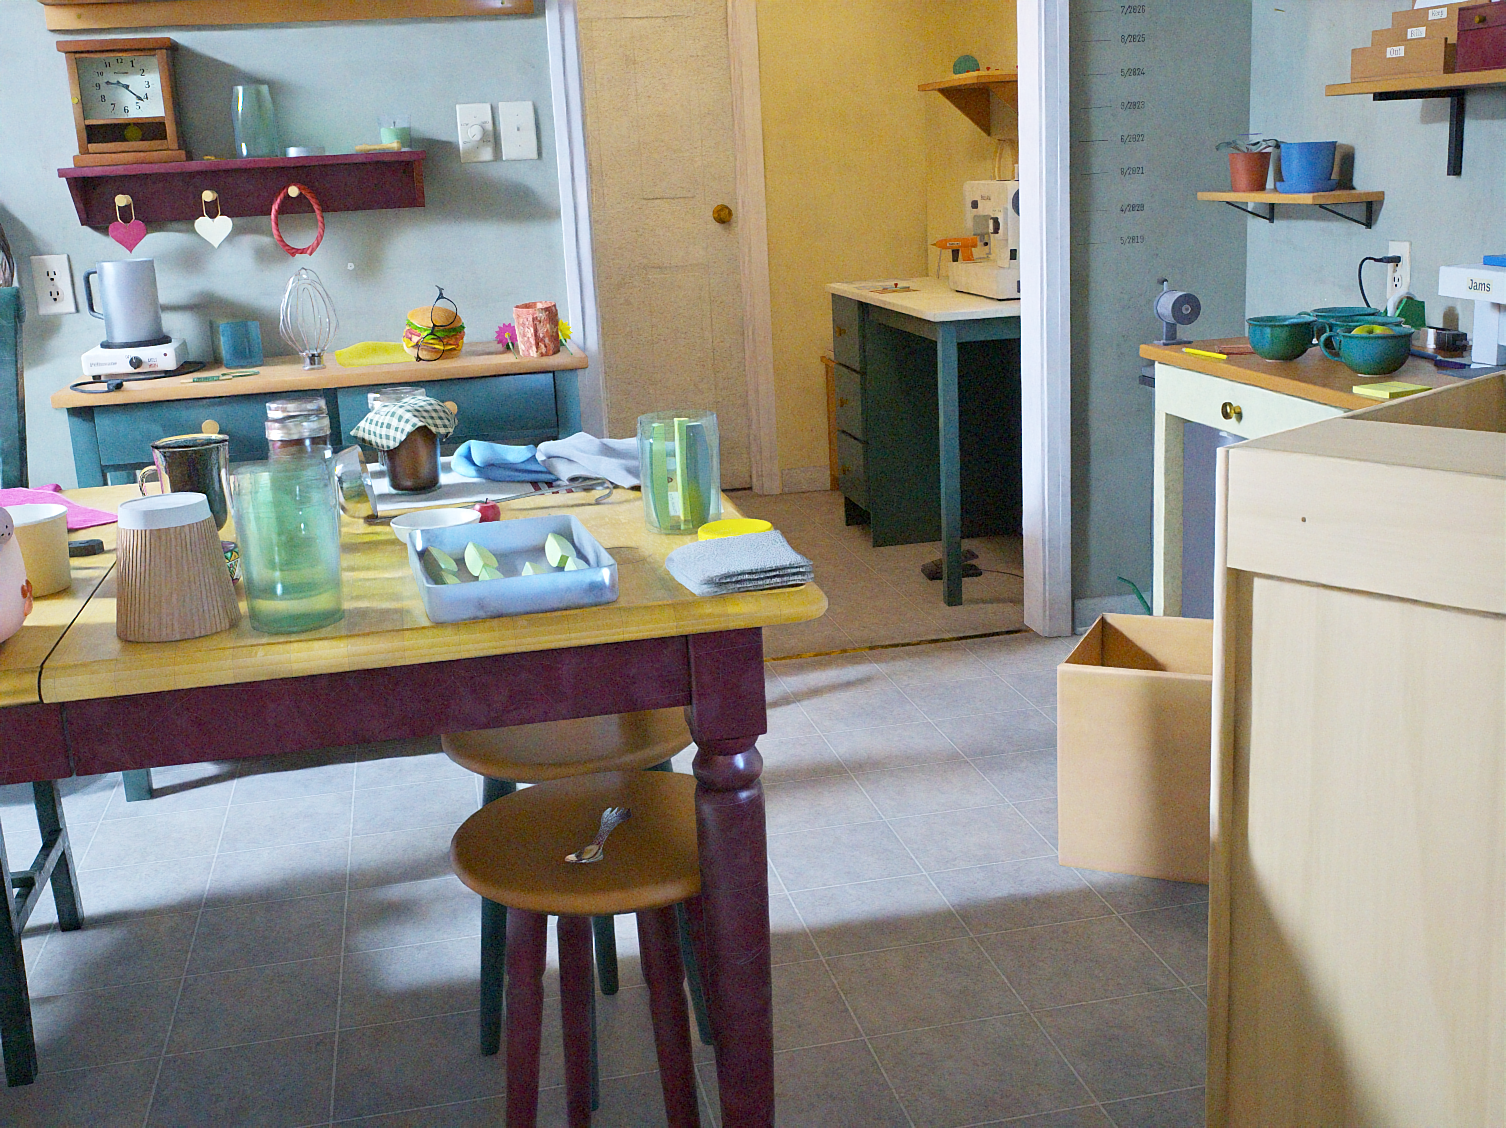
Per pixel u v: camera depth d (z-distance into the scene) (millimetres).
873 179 5442
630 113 5322
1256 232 3687
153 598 1375
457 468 2044
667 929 1637
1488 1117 1322
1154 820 2546
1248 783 1430
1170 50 3594
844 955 2382
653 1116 2006
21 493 2049
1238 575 1396
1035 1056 2094
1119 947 2363
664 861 1630
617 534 1692
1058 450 3739
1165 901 2497
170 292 3279
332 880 2723
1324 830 1383
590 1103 1925
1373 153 3216
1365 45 3207
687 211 5424
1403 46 2807
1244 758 1428
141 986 2397
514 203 3378
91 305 3193
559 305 3444
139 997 2365
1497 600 1215
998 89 4402
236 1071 2156
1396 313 2971
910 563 4586
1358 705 1336
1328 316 2796
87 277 3180
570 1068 1897
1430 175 3046
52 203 3197
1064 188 3597
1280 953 1440
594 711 1489
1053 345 3679
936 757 3130
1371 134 3217
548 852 1668
